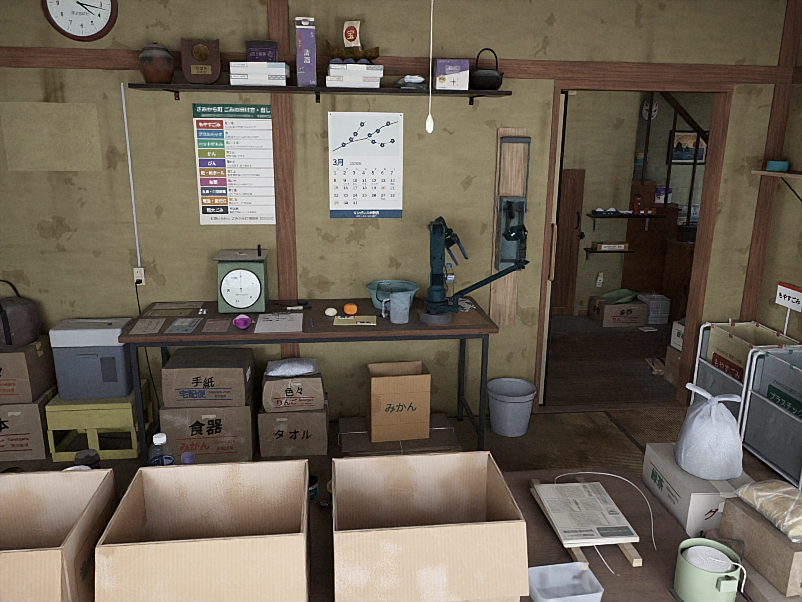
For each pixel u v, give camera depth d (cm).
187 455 171.0
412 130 333.9
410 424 331.4
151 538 159.6
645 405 395.2
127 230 330.2
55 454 319.9
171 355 349.6
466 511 168.1
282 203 334.6
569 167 549.9
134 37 307.8
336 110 327.0
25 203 321.2
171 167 324.8
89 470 153.8
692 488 181.1
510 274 358.0
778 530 153.6
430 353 366.9
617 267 578.5
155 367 350.3
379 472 162.2
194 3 307.0
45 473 152.1
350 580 130.4
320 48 318.6
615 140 548.6
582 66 334.3
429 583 132.1
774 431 316.3
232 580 127.9
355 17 316.9
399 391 325.6
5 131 311.7
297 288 348.3
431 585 132.1
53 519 155.3
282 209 335.4
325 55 318.4
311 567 160.5
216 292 343.7
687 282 555.2
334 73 300.5
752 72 345.5
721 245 370.6
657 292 589.3
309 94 323.6
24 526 154.9
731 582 142.7
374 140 332.8
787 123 354.9
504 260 350.7
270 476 159.0
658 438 353.5
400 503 165.2
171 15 307.2
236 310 319.0
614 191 560.0
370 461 161.1
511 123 338.9
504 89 334.0
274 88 295.6
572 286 577.8
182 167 325.4
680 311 558.7
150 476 155.3
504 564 134.2
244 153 327.0
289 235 339.3
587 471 207.4
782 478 314.1
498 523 134.8
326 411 328.8
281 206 334.9
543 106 338.6
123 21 305.5
